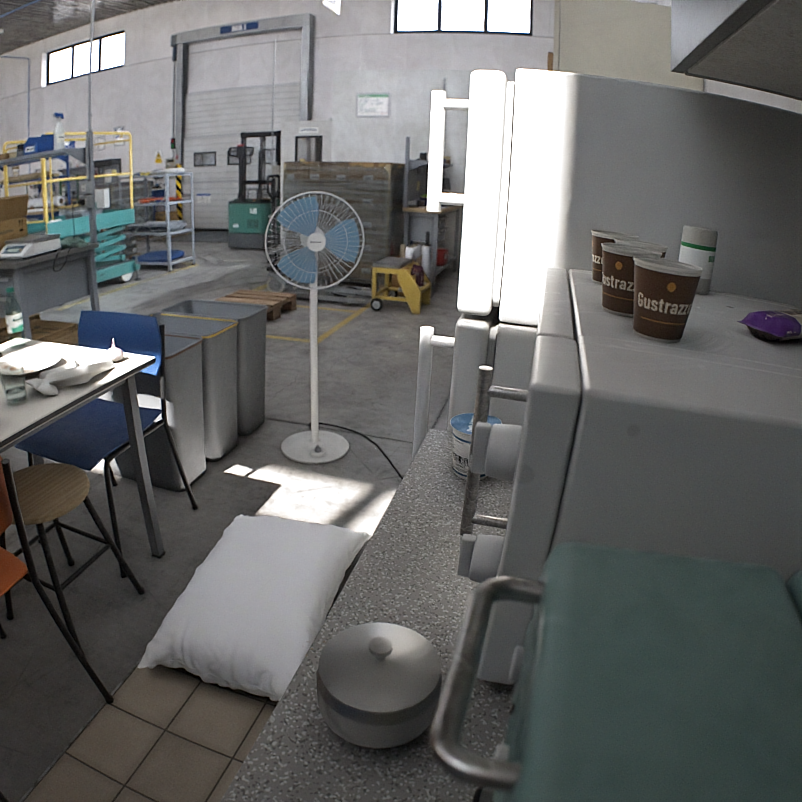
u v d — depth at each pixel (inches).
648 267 15.27
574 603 7.71
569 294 24.25
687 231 23.77
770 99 36.26
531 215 29.47
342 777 13.45
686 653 6.59
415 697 13.49
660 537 12.74
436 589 21.18
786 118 22.91
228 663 52.84
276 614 58.20
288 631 56.43
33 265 117.59
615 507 12.83
